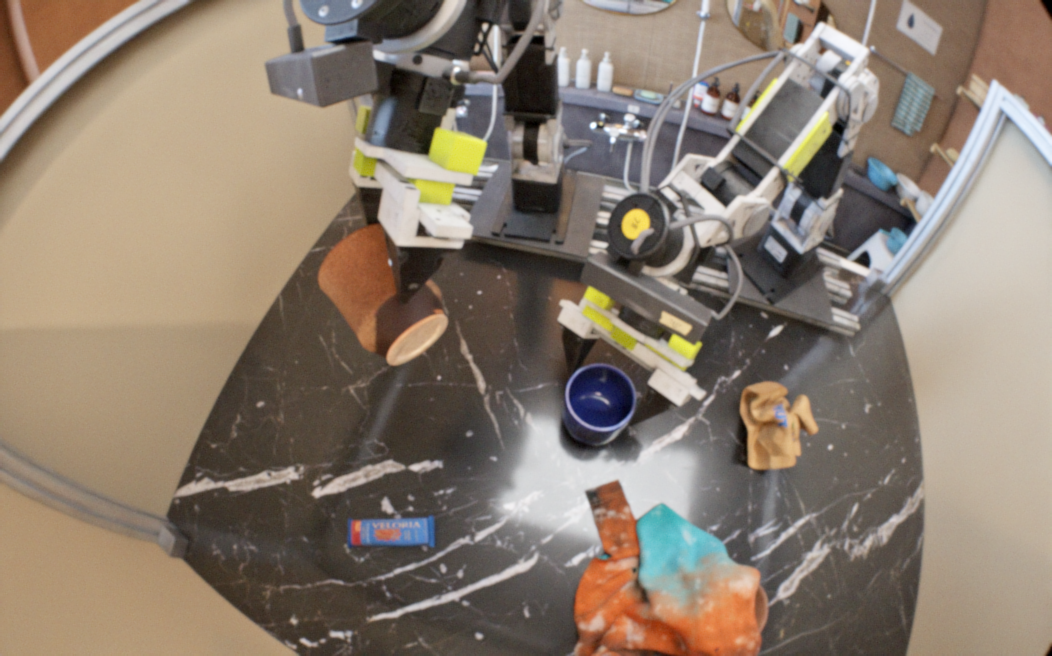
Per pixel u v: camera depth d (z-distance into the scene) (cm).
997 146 19.3
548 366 54.9
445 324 31.4
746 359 53.7
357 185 27.0
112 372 31.9
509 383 53.8
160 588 25.6
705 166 34.3
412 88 19.2
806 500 40.9
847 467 42.2
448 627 36.5
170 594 26.2
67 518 19.3
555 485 45.8
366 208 28.5
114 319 31.6
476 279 64.1
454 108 22.2
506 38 38.9
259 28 38.9
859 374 50.3
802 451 44.8
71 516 20.5
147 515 36.2
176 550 36.6
